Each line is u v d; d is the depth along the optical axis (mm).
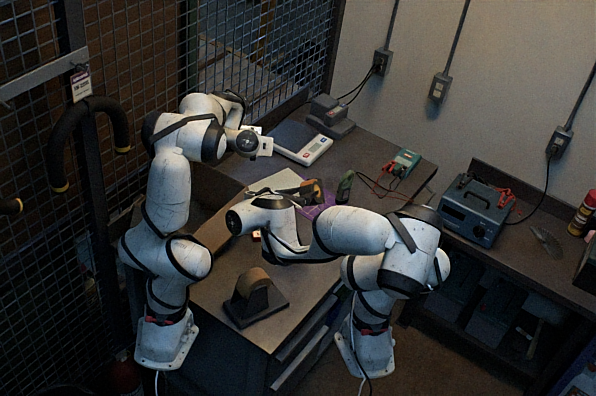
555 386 2599
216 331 2123
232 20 5231
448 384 2844
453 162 2878
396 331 3038
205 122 1522
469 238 2482
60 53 1595
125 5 1674
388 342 1810
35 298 1957
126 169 2039
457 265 2958
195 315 2153
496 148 2700
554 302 2954
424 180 2508
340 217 1365
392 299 1711
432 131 2855
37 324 2217
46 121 1774
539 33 2311
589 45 2220
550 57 2336
